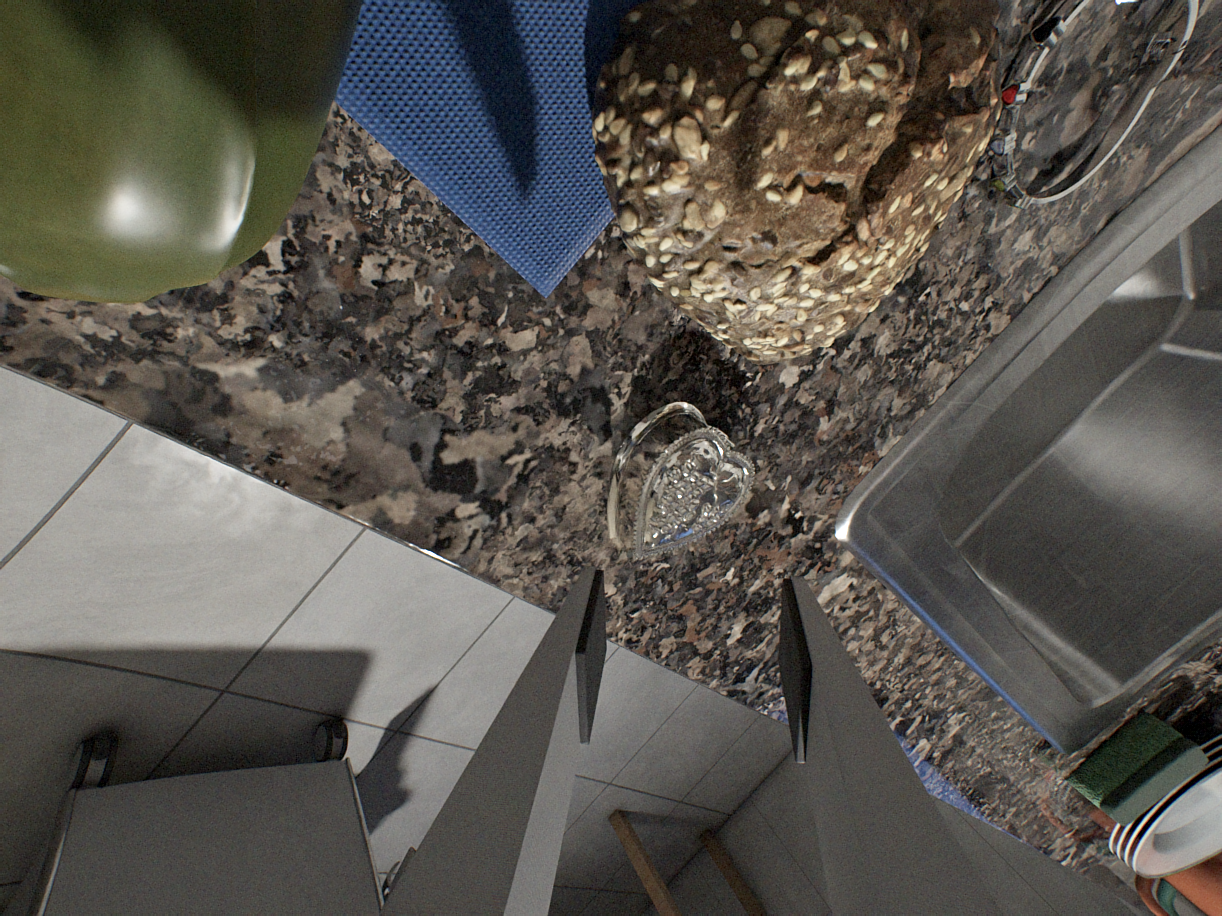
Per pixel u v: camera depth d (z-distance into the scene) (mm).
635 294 207
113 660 1195
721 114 158
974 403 314
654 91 156
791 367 253
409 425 193
